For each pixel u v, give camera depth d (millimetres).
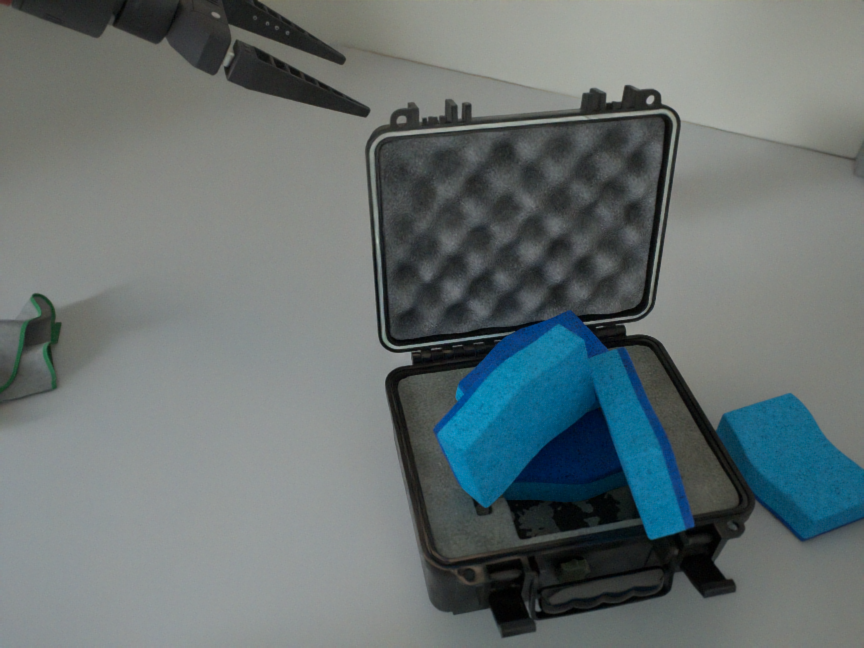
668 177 525
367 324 676
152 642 466
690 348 662
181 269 727
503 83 1026
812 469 537
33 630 470
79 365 634
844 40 828
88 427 586
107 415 595
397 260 516
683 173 869
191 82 1011
